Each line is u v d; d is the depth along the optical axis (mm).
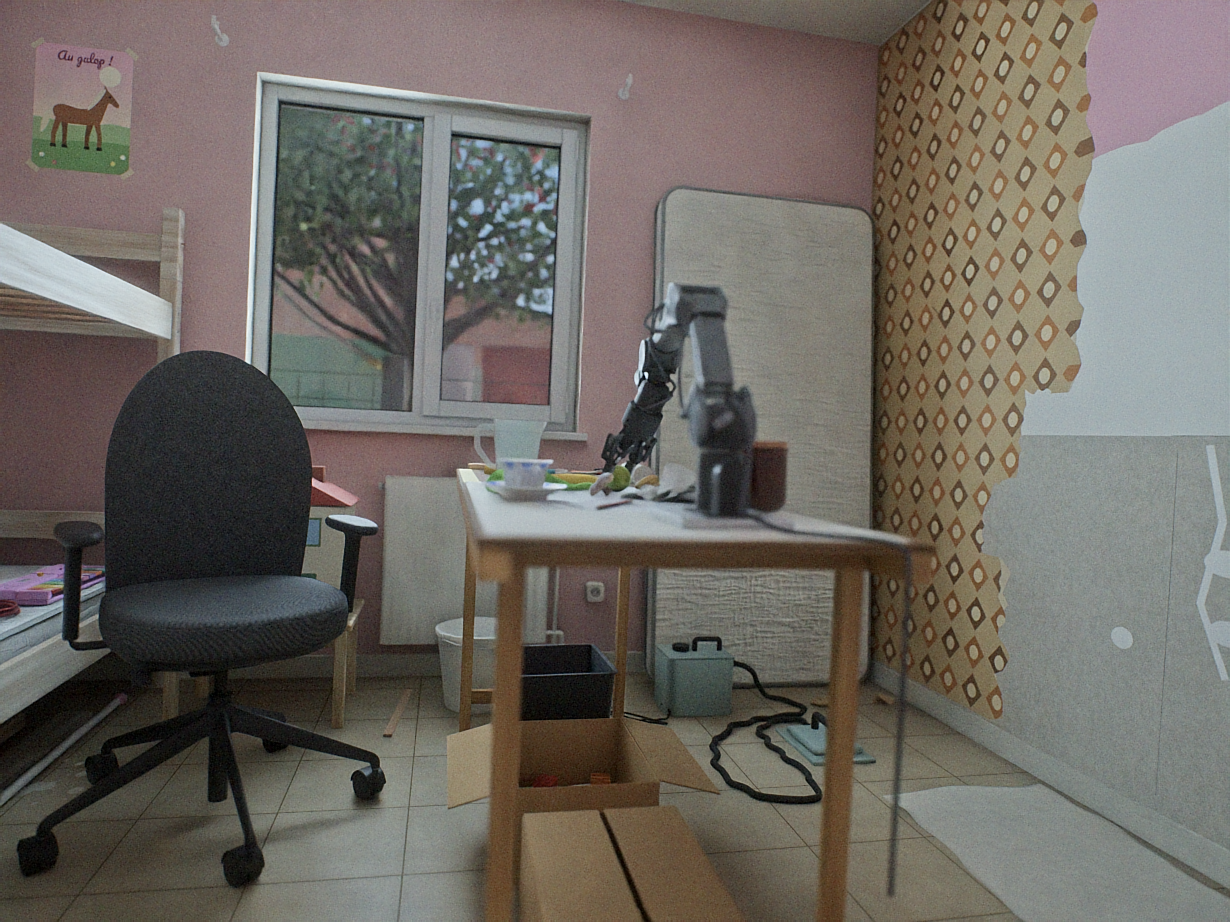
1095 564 2054
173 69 2674
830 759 1065
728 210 2981
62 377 2630
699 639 2683
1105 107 2075
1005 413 2412
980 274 2551
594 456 3024
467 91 2884
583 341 3002
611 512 1188
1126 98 2009
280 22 2742
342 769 2072
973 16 2630
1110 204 2050
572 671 2302
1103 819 1962
